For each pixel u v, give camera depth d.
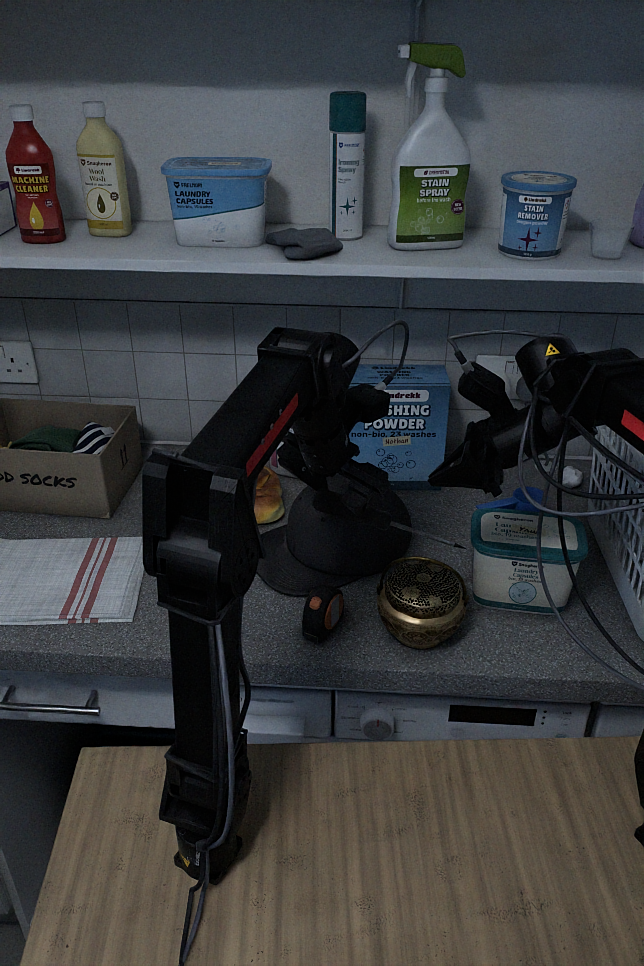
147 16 1.243
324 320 1.478
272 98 1.293
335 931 0.784
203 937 0.778
